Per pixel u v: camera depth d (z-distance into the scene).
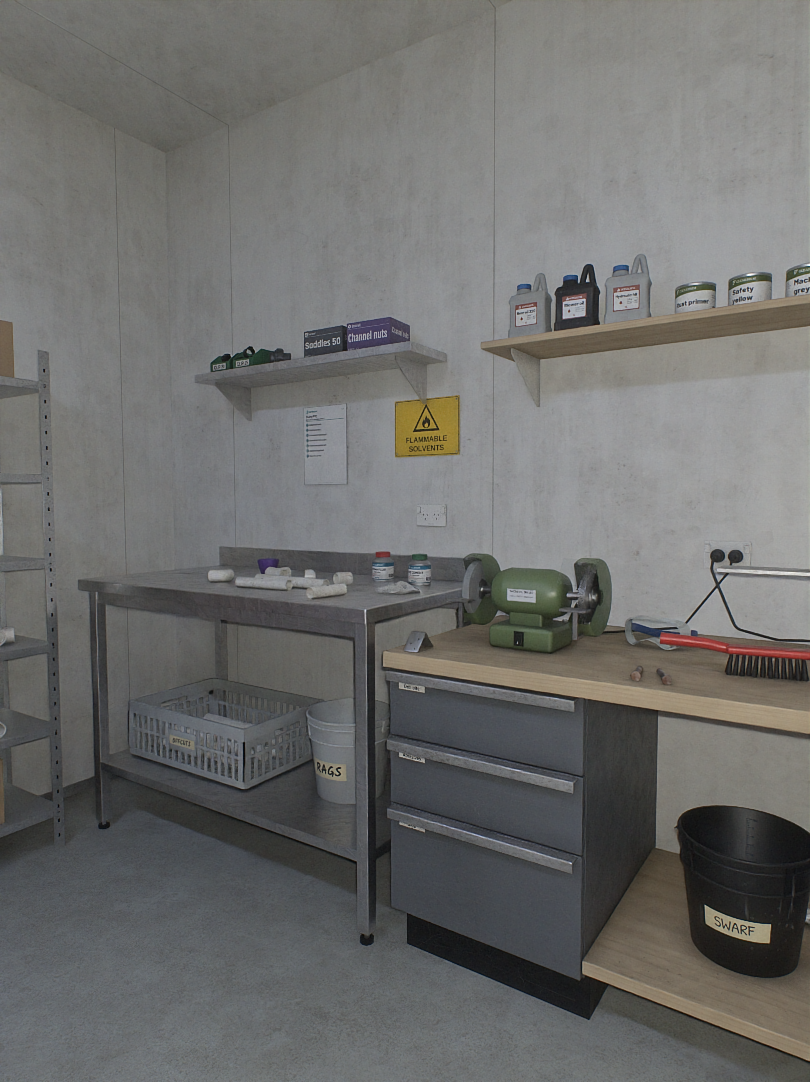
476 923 1.637
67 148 2.693
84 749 2.828
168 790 2.264
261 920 1.946
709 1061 1.451
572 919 1.503
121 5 2.153
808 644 1.774
